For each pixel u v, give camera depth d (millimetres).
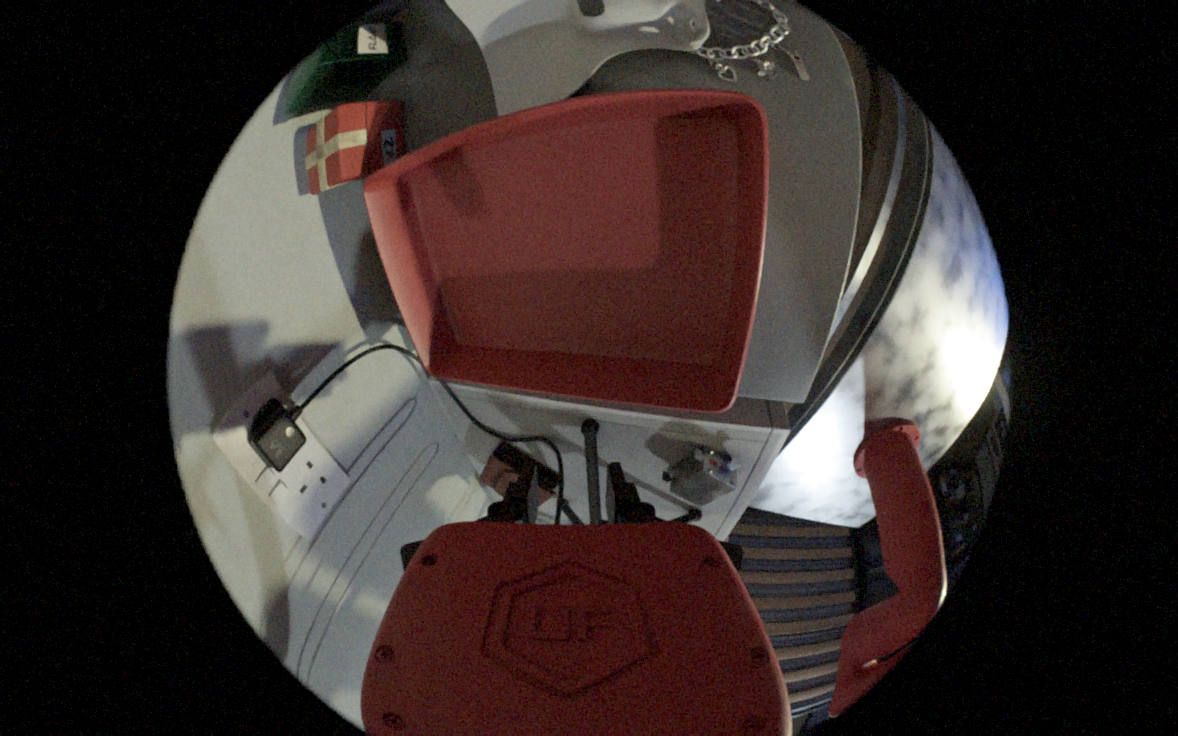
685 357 209
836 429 307
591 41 93
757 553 904
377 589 252
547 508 446
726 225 149
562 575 69
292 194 138
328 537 202
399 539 303
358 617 209
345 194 193
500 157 158
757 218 108
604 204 163
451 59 115
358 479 251
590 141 141
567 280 202
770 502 431
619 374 208
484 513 498
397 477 308
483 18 80
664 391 191
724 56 86
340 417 232
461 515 433
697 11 61
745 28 69
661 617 54
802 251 143
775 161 119
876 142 422
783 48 68
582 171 154
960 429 211
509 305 229
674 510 347
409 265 200
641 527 90
